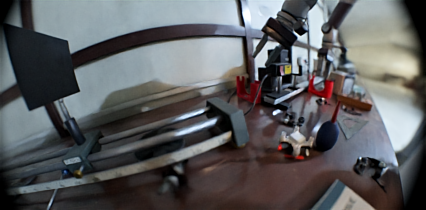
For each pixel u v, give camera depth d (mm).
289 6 167
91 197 102
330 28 252
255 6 561
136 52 408
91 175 109
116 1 277
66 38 221
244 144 207
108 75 379
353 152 108
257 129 261
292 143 170
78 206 78
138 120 392
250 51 626
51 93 78
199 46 521
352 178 75
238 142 196
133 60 414
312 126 219
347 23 1461
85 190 110
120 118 458
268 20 215
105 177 122
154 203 118
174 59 494
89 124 383
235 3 506
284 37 224
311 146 154
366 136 117
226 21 528
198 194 134
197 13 455
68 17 191
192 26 453
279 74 309
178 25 426
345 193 59
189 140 259
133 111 481
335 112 123
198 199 127
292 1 156
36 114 203
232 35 550
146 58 437
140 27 375
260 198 113
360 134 131
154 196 129
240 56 636
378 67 2689
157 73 481
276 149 189
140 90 469
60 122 281
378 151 75
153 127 214
